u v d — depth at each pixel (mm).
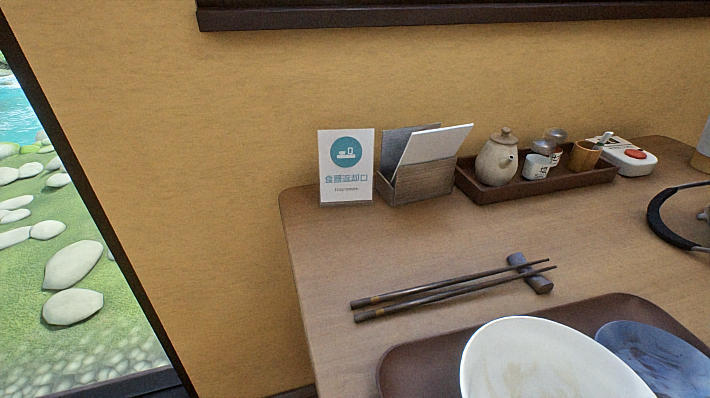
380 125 525
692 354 265
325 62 448
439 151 431
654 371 265
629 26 555
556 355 240
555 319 306
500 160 468
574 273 367
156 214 501
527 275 349
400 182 442
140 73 394
